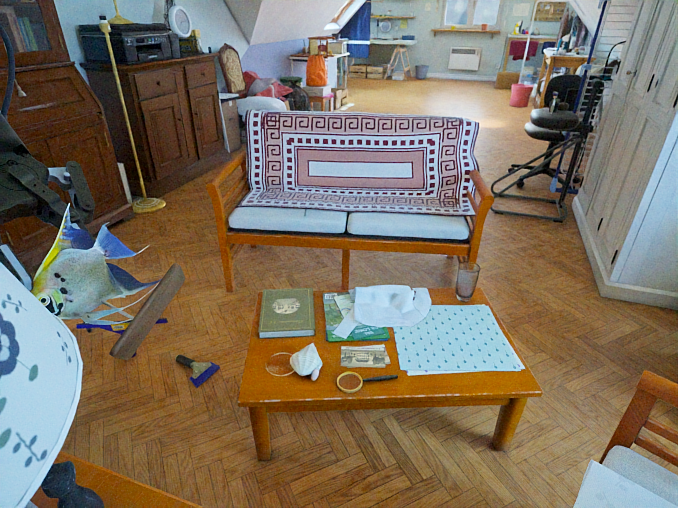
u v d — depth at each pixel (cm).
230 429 149.8
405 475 135.7
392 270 242.5
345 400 122.4
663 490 87.3
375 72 901.4
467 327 149.4
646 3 240.8
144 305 34.7
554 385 169.1
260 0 417.4
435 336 145.1
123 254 38.3
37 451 18.9
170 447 143.4
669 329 199.9
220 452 142.0
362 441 146.2
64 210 38.5
